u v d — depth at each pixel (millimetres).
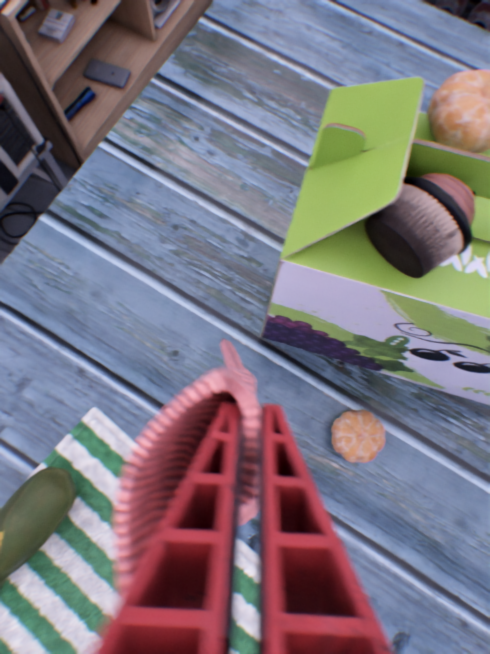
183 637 61
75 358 577
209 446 95
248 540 524
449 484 541
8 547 464
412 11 721
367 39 707
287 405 563
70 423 556
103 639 58
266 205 634
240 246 617
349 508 534
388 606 508
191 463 144
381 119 325
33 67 1130
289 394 567
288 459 94
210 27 711
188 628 60
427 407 564
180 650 62
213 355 579
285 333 533
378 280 340
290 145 658
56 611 501
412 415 561
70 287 601
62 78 1531
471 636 502
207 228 624
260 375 573
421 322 378
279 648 57
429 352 443
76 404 562
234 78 687
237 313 593
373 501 536
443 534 527
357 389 569
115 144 657
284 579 75
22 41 1061
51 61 1256
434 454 550
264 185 641
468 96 333
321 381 571
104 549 517
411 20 716
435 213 290
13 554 467
